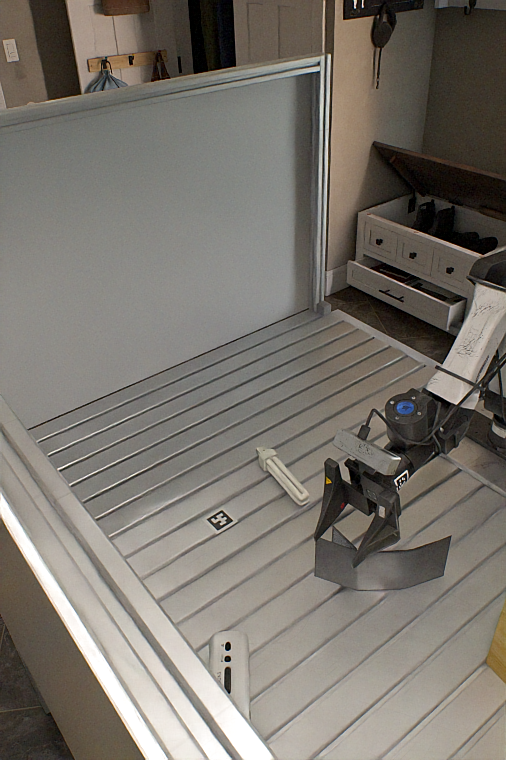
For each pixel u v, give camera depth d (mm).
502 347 1054
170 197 1304
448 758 786
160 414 1365
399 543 1061
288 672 894
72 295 1267
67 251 1219
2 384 1259
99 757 410
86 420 1363
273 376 1462
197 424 1342
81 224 1212
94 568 294
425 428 893
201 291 1462
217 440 1289
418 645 910
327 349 1544
